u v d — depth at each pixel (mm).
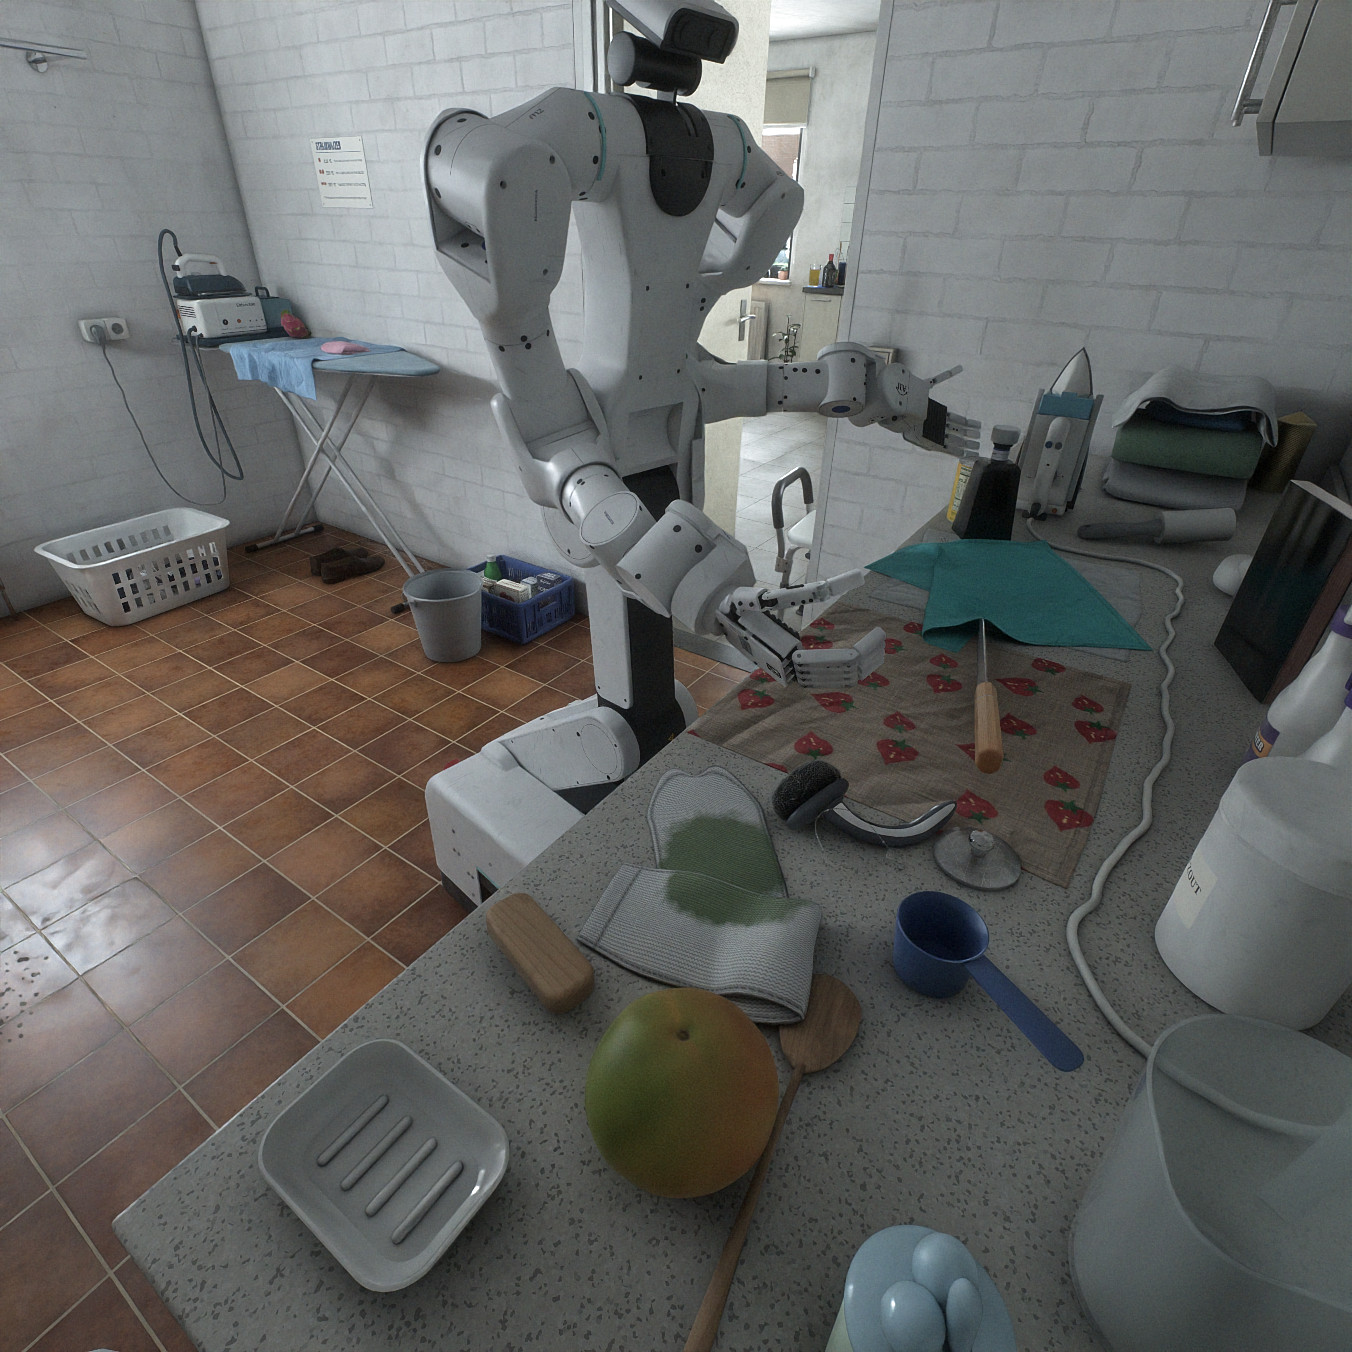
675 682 1390
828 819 633
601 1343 348
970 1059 470
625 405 1007
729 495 3386
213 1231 383
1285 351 1485
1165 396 1330
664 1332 352
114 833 1890
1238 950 478
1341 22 862
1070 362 1269
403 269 2736
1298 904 443
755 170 975
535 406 946
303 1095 418
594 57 2060
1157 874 607
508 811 1435
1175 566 1161
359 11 2371
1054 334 1691
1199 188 1456
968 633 954
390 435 3186
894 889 588
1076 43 1467
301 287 3104
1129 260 1562
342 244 2860
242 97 2828
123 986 1522
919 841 626
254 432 3415
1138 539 1258
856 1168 414
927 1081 457
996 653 912
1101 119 1493
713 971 513
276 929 1649
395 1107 431
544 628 2819
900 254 1798
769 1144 404
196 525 3133
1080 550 1191
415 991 503
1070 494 1349
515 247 781
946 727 776
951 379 1852
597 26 2023
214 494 3356
